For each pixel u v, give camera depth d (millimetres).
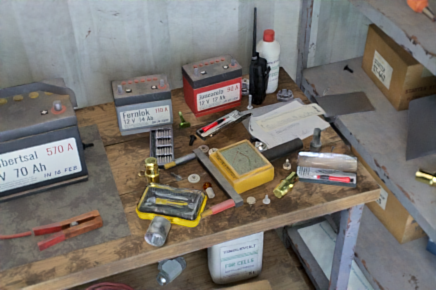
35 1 1501
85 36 1642
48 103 1396
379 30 1737
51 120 1347
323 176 1462
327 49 1959
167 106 1596
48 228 1341
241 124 1655
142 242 1331
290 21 1809
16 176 1403
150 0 1607
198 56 1794
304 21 1733
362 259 1754
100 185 1470
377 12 1368
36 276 1268
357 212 1533
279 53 1700
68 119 1358
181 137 1616
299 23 1810
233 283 2085
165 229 1312
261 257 2058
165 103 1588
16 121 1344
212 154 1490
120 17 1605
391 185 1482
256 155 1483
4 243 1335
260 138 1584
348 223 1549
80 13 1598
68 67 1660
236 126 1649
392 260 1751
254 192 1447
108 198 1435
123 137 1620
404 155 1543
